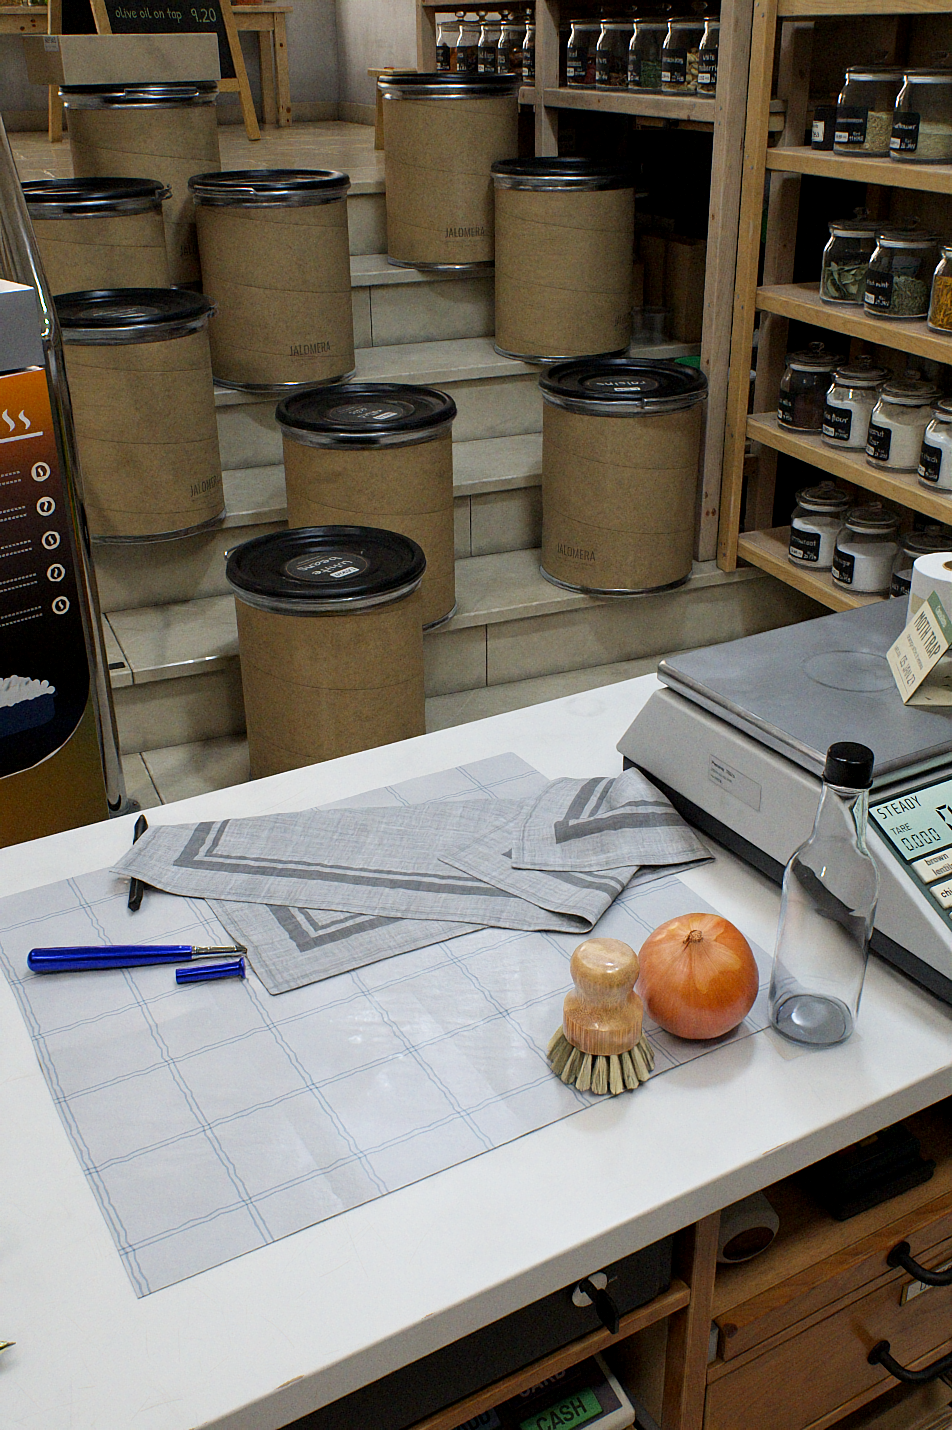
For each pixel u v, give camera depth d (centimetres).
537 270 316.2
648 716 113.6
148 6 455.2
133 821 116.3
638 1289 87.1
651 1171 80.1
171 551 284.0
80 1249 75.4
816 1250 100.8
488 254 336.2
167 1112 84.8
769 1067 88.0
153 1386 67.7
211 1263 74.4
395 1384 78.5
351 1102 85.4
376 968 97.5
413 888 106.2
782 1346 99.0
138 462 260.8
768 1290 97.1
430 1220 77.0
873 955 98.5
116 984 96.3
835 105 260.0
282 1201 78.2
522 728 131.0
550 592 291.6
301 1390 68.5
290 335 296.9
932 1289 107.4
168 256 308.4
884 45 268.6
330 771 123.8
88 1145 82.4
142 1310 71.8
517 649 291.7
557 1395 96.4
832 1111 84.4
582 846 109.6
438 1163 80.7
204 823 114.0
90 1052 89.7
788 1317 97.3
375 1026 91.9
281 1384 67.8
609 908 103.9
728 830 108.3
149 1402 67.0
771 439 280.3
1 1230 76.7
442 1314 71.8
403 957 98.7
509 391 330.8
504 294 325.0
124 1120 84.2
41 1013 93.5
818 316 259.0
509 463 314.3
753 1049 89.6
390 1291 72.7
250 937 100.7
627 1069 85.7
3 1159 81.5
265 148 453.4
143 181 293.4
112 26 447.6
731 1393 97.9
